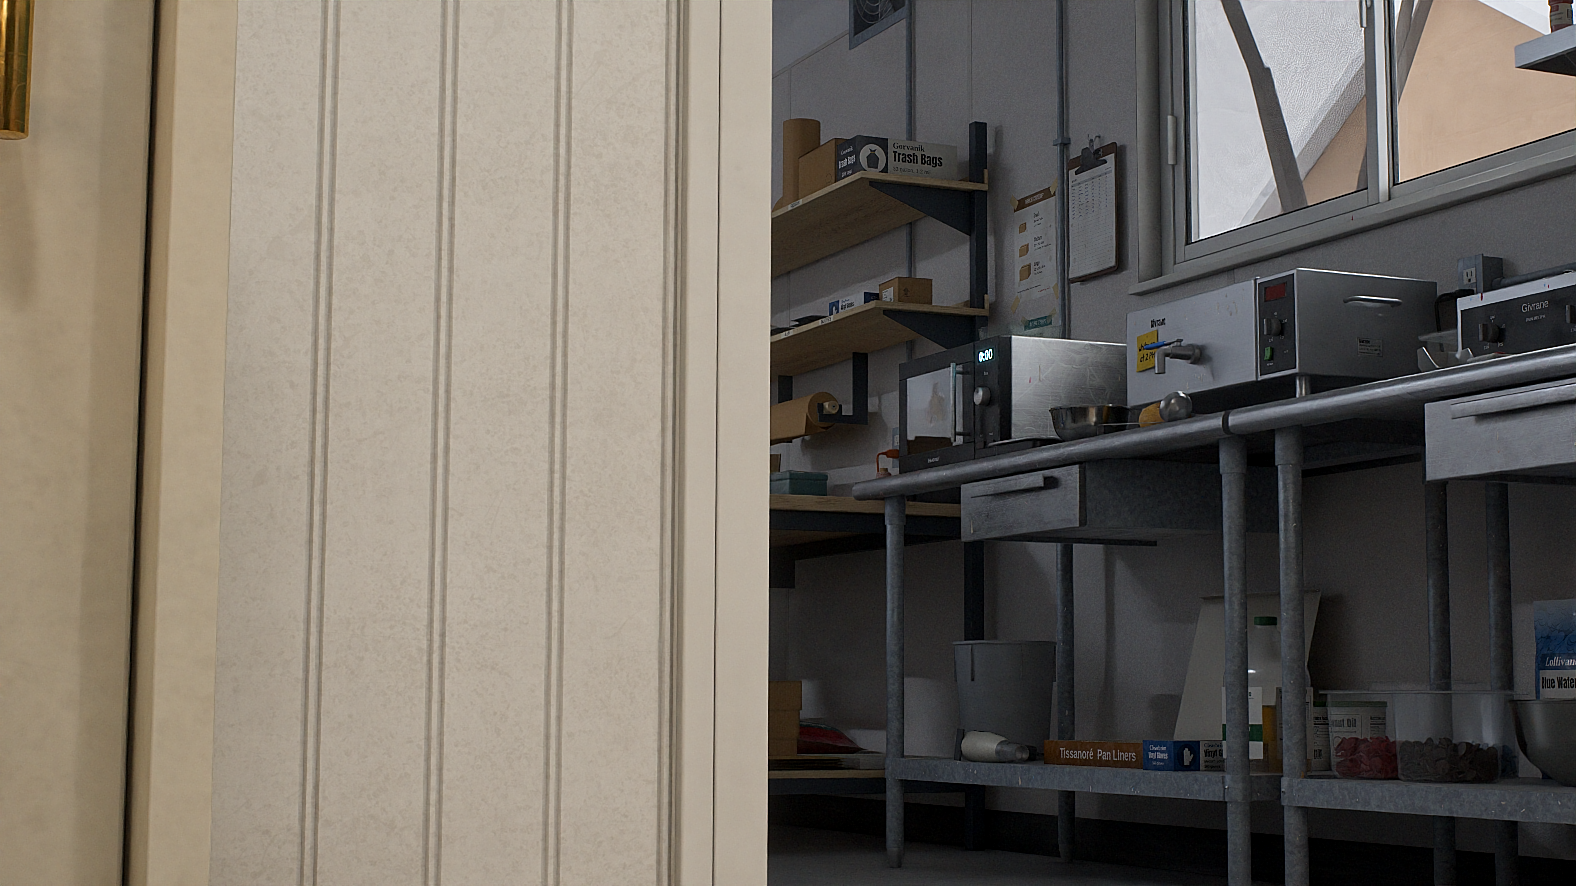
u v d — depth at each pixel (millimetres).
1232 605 4217
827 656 7118
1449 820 4355
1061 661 5639
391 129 1217
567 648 1227
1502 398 3484
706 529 1252
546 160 1250
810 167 6578
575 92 1261
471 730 1201
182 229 679
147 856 657
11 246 686
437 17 1233
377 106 1215
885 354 6859
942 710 6422
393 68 1221
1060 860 5688
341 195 1202
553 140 1253
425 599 1199
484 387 1223
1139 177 5652
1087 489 4652
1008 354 5183
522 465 1227
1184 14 5637
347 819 1171
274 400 1178
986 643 5309
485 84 1240
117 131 702
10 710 673
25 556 679
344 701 1176
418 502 1202
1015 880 5031
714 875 1235
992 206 6308
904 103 6829
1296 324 4364
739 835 1242
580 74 1263
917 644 6578
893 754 5426
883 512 6007
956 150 6348
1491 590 4258
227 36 690
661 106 1280
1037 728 5315
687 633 1242
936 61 6655
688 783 1233
